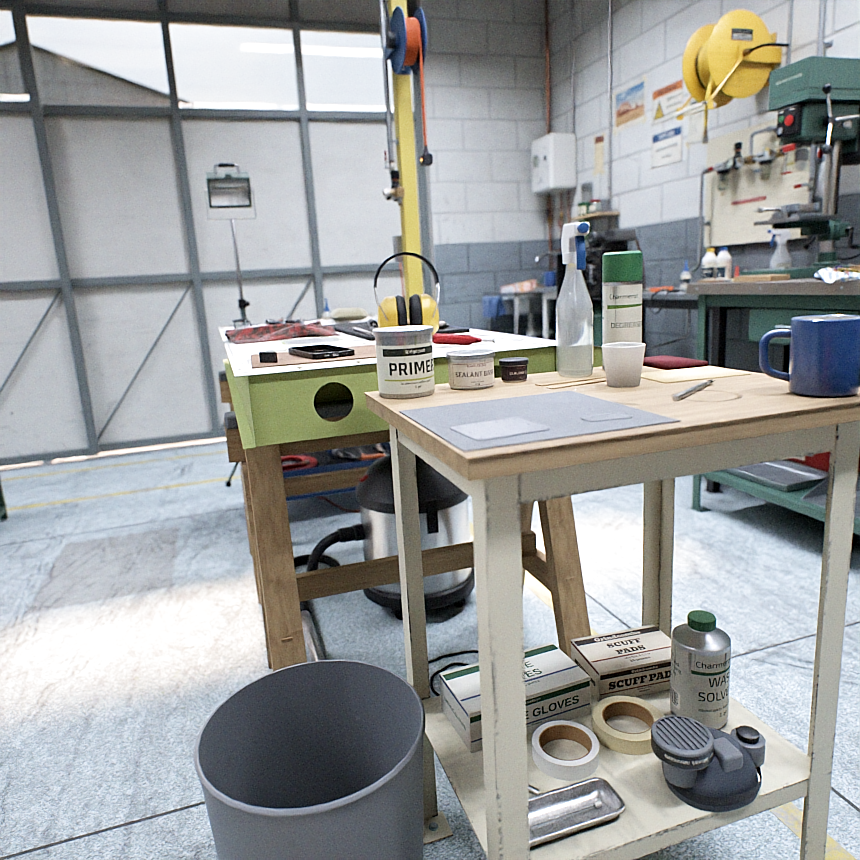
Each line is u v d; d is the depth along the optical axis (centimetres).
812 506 213.9
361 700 102.7
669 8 333.2
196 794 130.8
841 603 88.3
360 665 101.7
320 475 228.8
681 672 104.1
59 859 117.5
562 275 372.0
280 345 154.2
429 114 429.8
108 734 150.4
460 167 442.8
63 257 381.4
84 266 394.6
